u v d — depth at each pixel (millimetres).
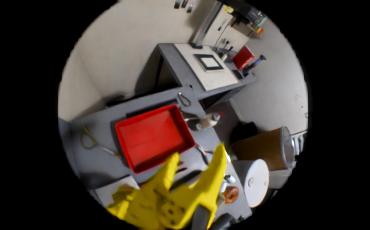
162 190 80
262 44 1006
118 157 279
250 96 1517
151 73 1096
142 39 642
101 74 702
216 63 846
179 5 477
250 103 1554
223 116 1728
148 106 396
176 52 767
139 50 728
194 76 708
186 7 510
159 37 701
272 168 776
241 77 974
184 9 524
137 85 1159
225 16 675
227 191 328
